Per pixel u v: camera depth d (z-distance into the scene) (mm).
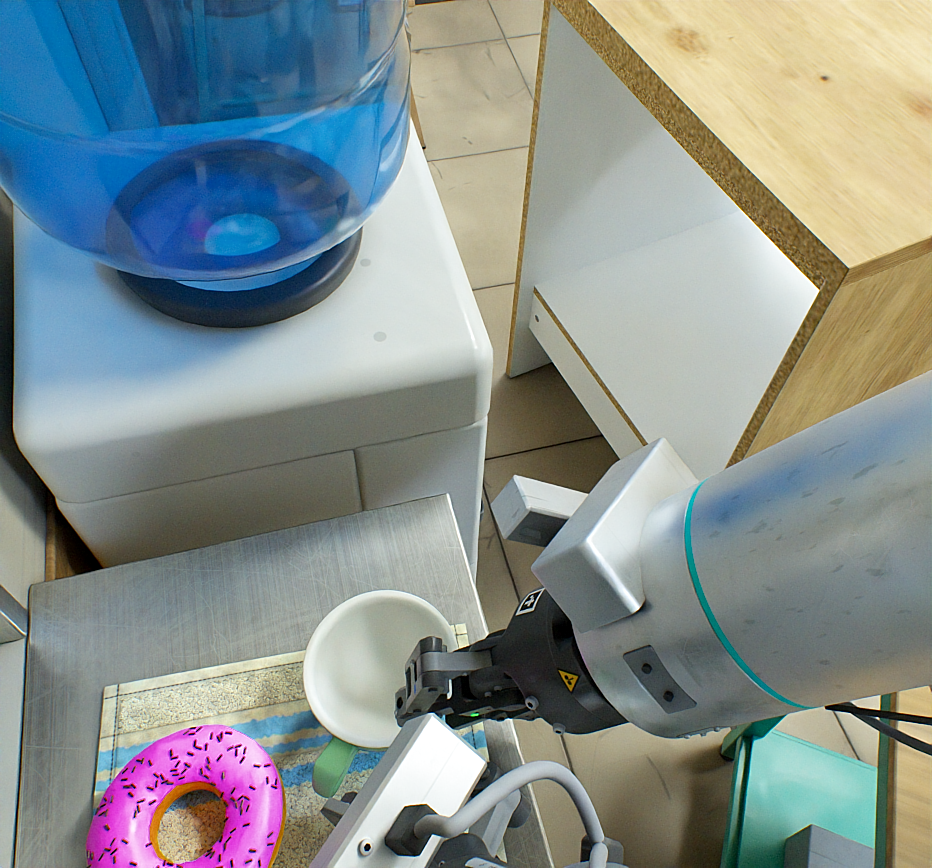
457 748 276
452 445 707
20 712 575
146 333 623
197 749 526
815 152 958
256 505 703
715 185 1665
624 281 1652
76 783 553
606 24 1088
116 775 551
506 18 2584
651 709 368
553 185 1454
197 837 533
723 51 1056
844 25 1086
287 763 556
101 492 635
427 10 2592
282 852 529
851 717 1479
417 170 733
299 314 638
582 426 1787
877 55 1054
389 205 706
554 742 1434
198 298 615
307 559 638
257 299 617
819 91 1016
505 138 2292
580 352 1557
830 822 1245
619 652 365
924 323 1060
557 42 1239
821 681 320
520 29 2557
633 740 1441
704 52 1054
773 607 313
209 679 584
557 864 1339
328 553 641
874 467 289
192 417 597
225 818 539
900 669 302
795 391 1045
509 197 2169
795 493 310
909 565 279
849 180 934
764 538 315
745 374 1534
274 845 506
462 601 623
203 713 572
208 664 594
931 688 377
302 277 630
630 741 1440
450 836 225
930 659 294
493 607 1559
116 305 636
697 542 339
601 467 1733
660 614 348
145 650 598
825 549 297
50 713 575
